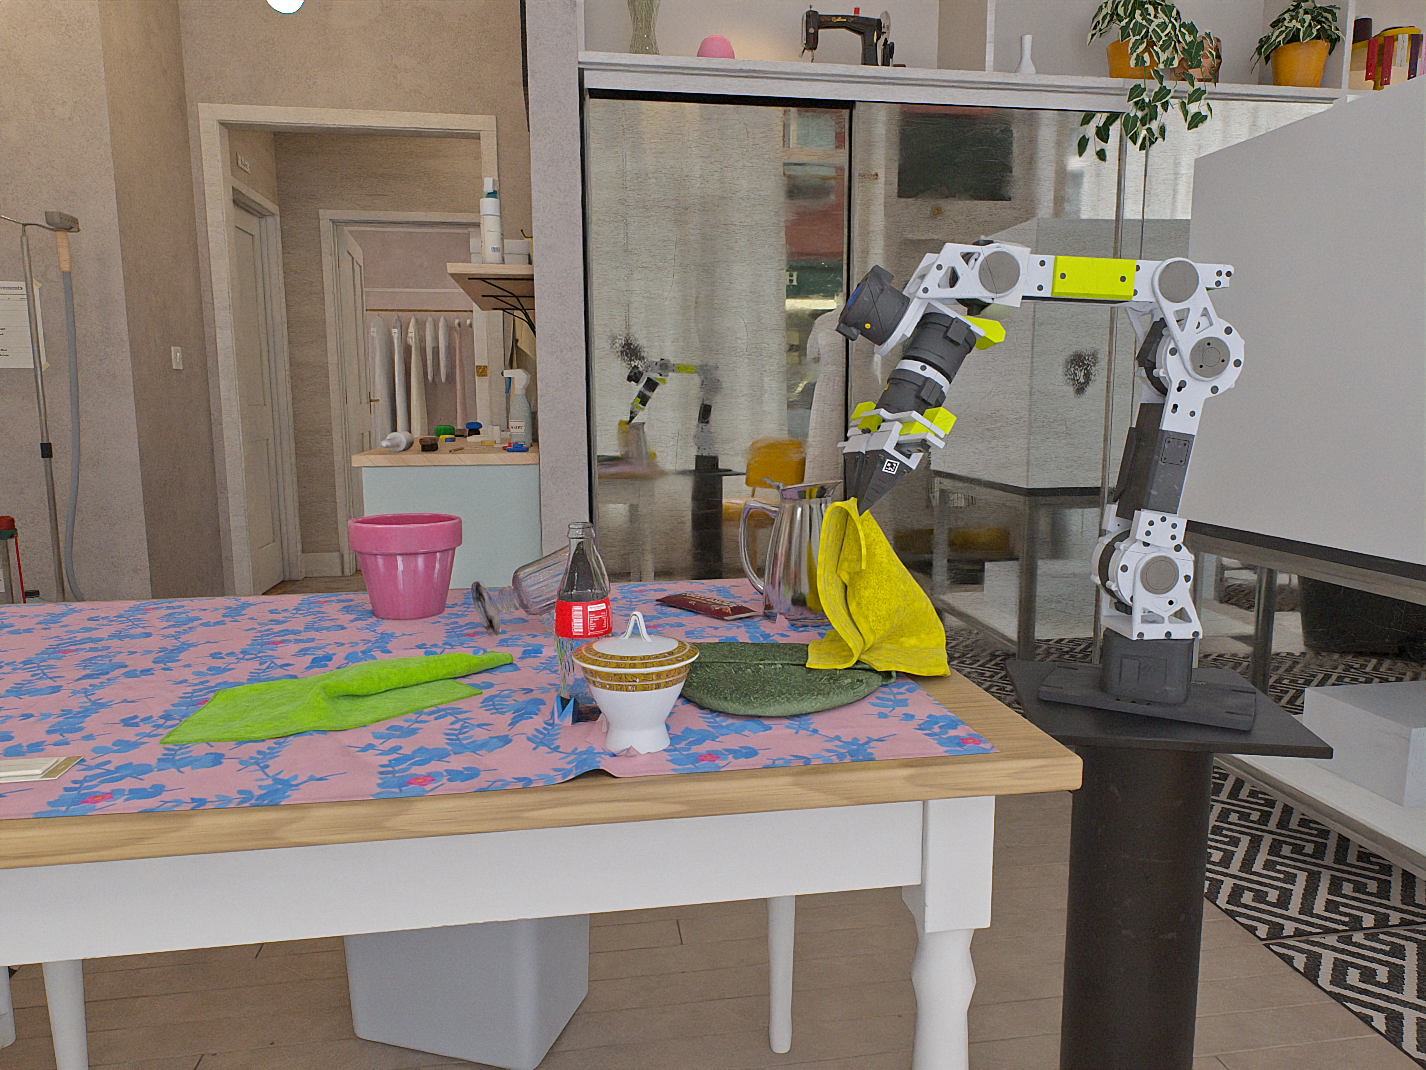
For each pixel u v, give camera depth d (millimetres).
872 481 957
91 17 3303
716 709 867
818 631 1145
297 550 5561
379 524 1314
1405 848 1775
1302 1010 1657
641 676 748
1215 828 2335
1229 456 2179
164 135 3829
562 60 2341
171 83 3915
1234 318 2151
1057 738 961
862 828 813
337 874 747
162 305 3762
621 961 1806
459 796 700
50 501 3224
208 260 4164
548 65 2337
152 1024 1633
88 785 722
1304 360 1957
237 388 4252
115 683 978
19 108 3306
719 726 843
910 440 923
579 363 2446
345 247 5605
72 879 716
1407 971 1758
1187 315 979
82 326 3429
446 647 1112
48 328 3412
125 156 3475
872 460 960
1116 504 1069
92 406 3469
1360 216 1814
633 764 757
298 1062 1537
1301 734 955
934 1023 853
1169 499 1005
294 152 5357
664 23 2711
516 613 1284
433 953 1511
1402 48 2743
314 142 5367
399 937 1524
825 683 893
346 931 754
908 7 2812
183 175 4013
